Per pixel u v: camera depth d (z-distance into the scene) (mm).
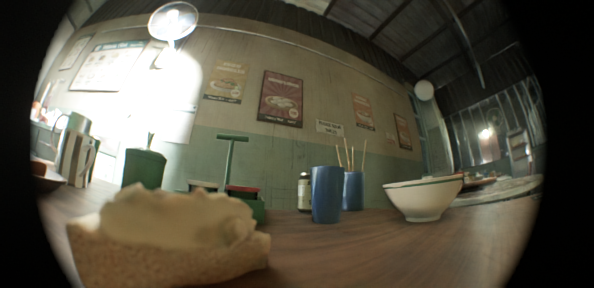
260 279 76
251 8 1546
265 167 1063
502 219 53
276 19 1613
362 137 1461
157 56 952
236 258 77
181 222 59
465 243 63
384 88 1916
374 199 1325
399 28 1922
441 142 1844
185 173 865
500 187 219
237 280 71
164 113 896
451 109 2723
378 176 1414
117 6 813
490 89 1496
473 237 64
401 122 1832
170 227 55
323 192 277
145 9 1008
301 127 1229
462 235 80
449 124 4750
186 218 61
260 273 84
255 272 85
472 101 2080
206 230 68
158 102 892
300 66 1430
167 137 868
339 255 118
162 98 910
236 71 1173
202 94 1032
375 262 92
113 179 635
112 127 699
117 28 773
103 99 683
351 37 2121
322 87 1448
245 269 79
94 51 624
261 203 257
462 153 3527
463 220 119
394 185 215
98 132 631
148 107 854
